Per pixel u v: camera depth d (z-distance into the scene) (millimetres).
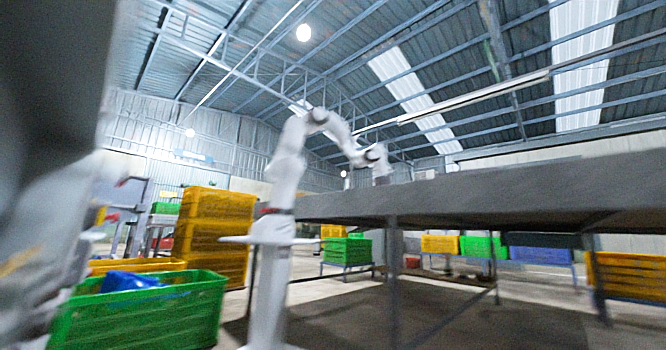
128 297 948
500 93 1877
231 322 1456
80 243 805
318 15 5080
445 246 3847
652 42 4954
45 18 138
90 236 999
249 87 7835
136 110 223
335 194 1154
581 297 2527
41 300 168
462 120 8288
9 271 166
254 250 1671
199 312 1183
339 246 2911
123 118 7057
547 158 4602
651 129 3745
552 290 2825
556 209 565
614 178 508
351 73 7277
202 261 2023
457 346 1265
